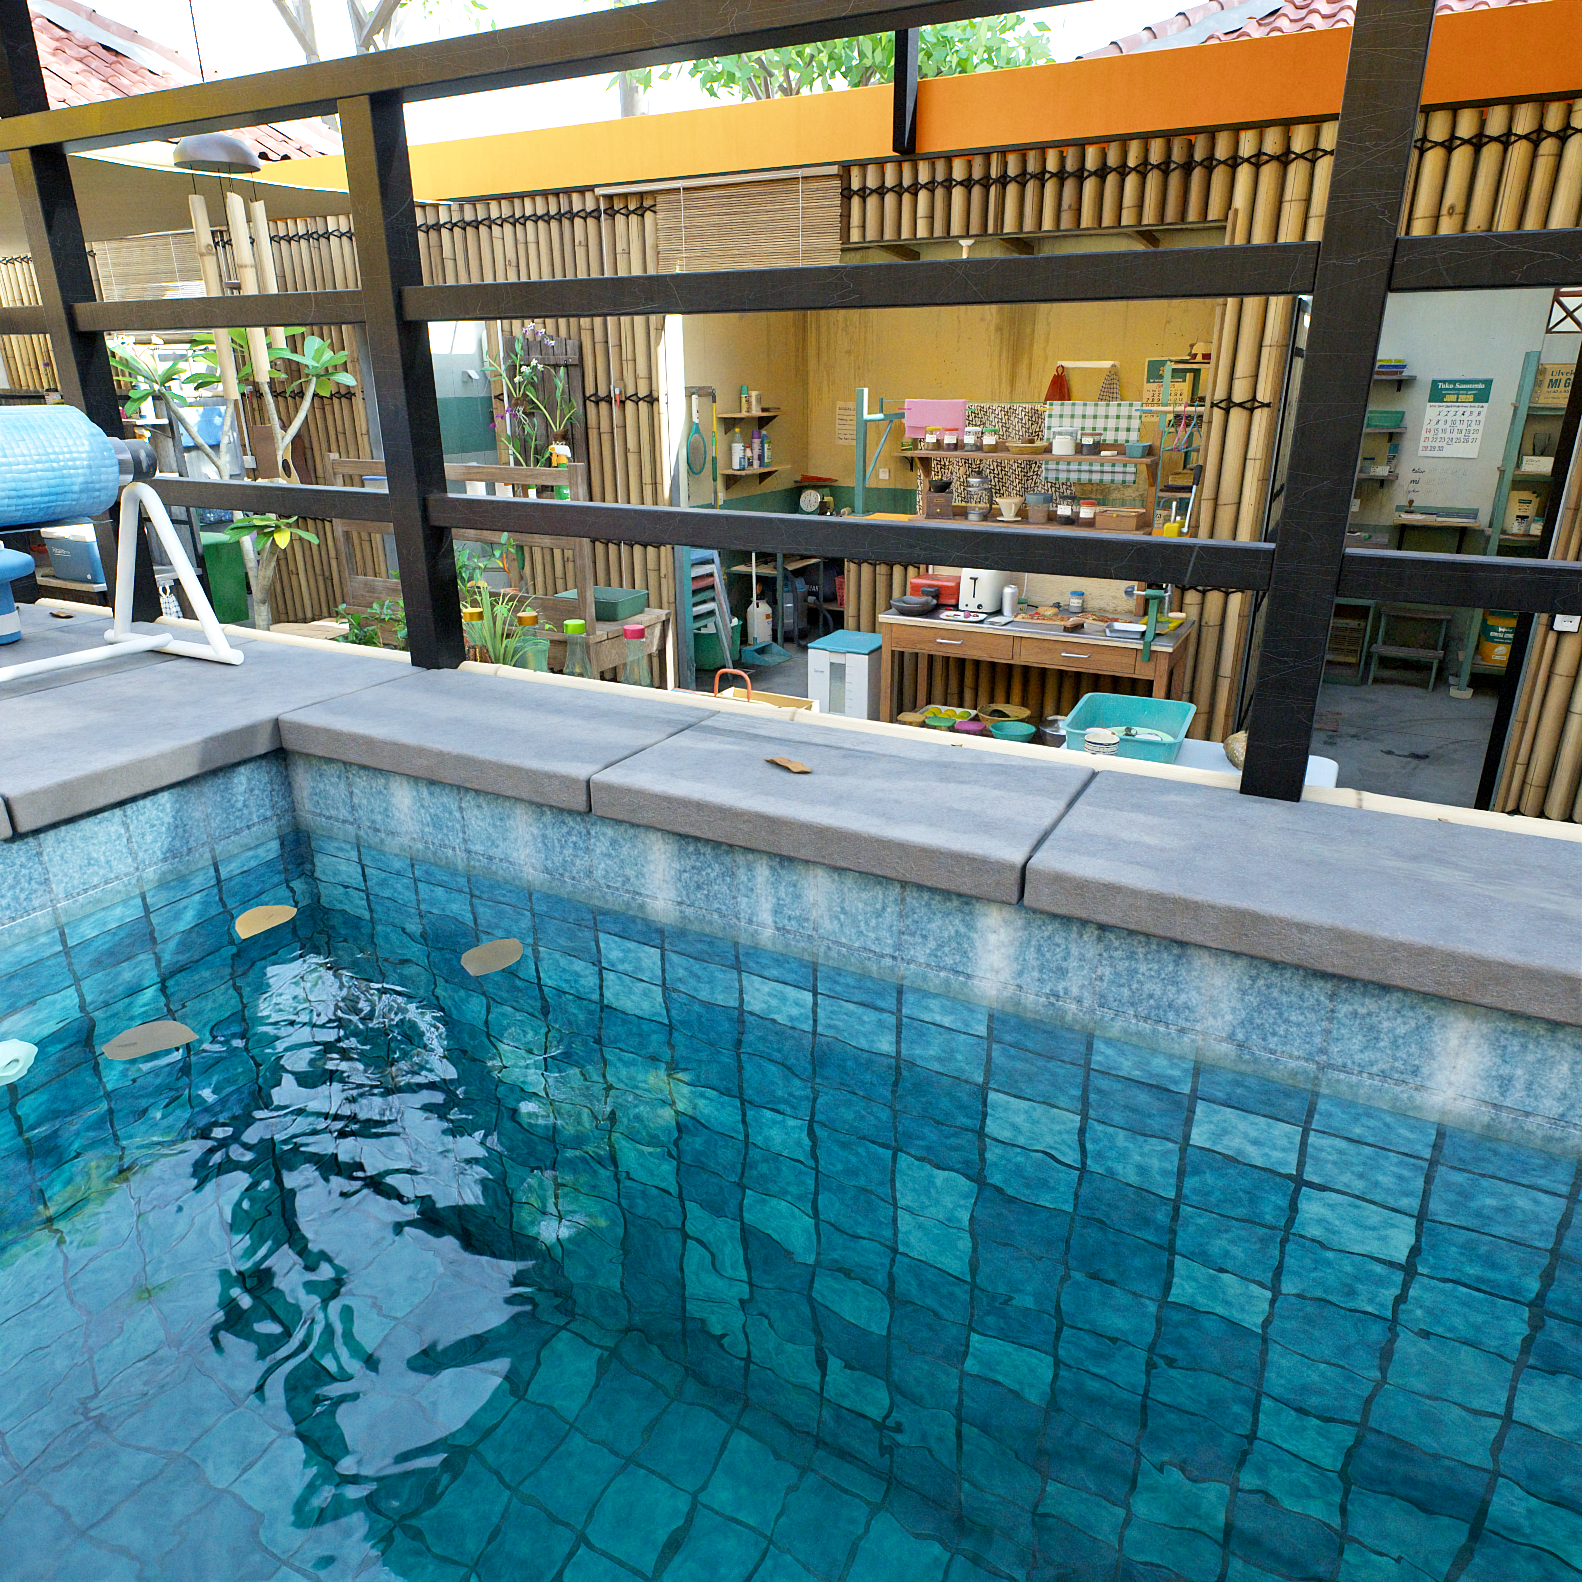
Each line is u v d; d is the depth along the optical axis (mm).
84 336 1852
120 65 8525
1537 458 5886
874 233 4729
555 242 5471
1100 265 1086
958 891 1057
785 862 1174
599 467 5784
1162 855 1027
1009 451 4710
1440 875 984
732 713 1457
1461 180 3758
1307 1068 977
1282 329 4135
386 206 1459
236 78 1495
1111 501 7305
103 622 2006
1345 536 1069
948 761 1275
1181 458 7022
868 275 1195
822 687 5017
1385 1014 931
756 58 8108
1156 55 4077
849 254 7593
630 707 1486
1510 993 855
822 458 8165
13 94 1712
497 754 1304
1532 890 955
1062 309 7070
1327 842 1054
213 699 1531
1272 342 4166
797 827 1121
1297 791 1147
